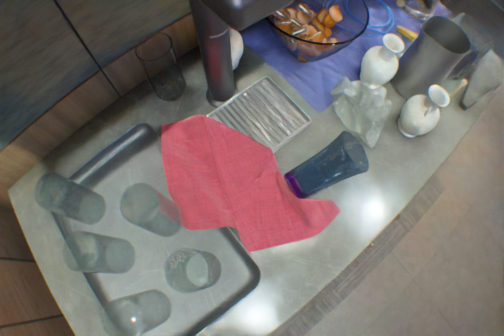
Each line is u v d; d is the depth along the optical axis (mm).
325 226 522
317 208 512
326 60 637
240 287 486
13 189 541
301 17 597
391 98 609
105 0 401
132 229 515
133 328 460
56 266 494
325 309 1297
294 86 613
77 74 479
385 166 560
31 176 550
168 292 482
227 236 509
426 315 1272
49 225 518
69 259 499
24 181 546
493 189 1477
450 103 611
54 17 359
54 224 519
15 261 504
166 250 504
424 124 507
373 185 548
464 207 1444
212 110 595
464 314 1262
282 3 280
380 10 699
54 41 391
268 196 536
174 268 495
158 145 561
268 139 558
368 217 529
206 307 475
